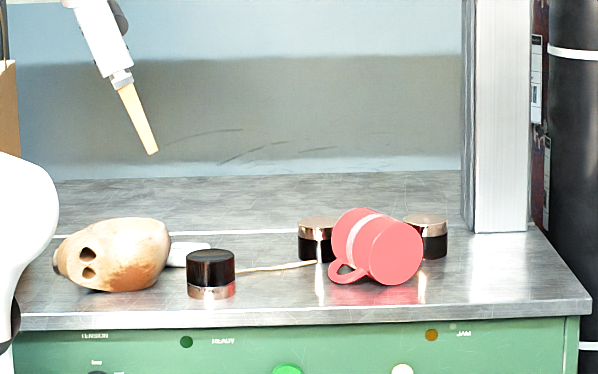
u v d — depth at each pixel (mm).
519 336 1532
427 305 1504
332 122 2257
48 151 2261
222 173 2276
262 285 1589
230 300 1535
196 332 1523
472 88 1743
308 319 1505
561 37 1892
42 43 2214
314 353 1532
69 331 1520
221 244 1770
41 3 2197
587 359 1976
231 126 2256
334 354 1533
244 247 1754
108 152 2263
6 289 1203
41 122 2248
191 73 2232
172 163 2270
